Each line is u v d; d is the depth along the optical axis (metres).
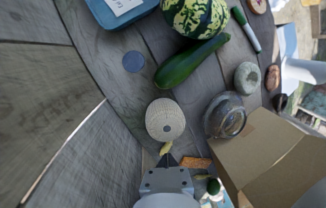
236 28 0.213
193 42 0.201
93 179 0.118
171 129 0.207
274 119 0.243
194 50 0.190
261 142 0.221
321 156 0.087
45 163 0.070
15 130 0.053
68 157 0.101
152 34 0.207
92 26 0.181
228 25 0.210
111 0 0.160
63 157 0.094
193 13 0.116
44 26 0.113
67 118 0.126
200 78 0.255
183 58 0.190
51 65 0.122
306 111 1.330
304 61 0.247
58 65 0.138
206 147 0.347
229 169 0.218
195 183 0.437
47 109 0.098
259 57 0.247
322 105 1.080
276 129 0.218
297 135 0.165
